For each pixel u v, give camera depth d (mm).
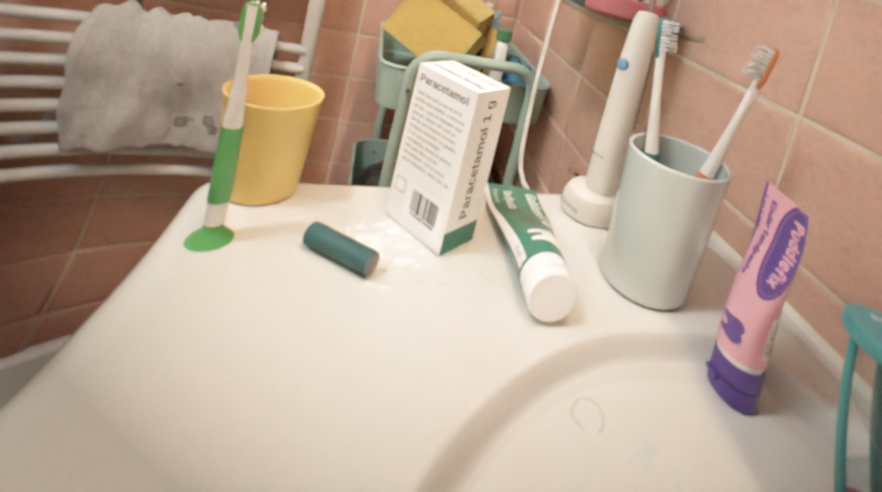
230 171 294
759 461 272
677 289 334
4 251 1003
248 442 211
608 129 431
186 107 927
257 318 256
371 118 1146
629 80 424
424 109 351
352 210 363
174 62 894
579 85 787
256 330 250
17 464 212
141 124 902
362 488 204
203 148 940
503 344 276
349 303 278
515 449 238
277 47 978
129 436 214
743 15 481
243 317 256
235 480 203
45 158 985
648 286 332
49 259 1022
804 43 409
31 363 929
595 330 304
